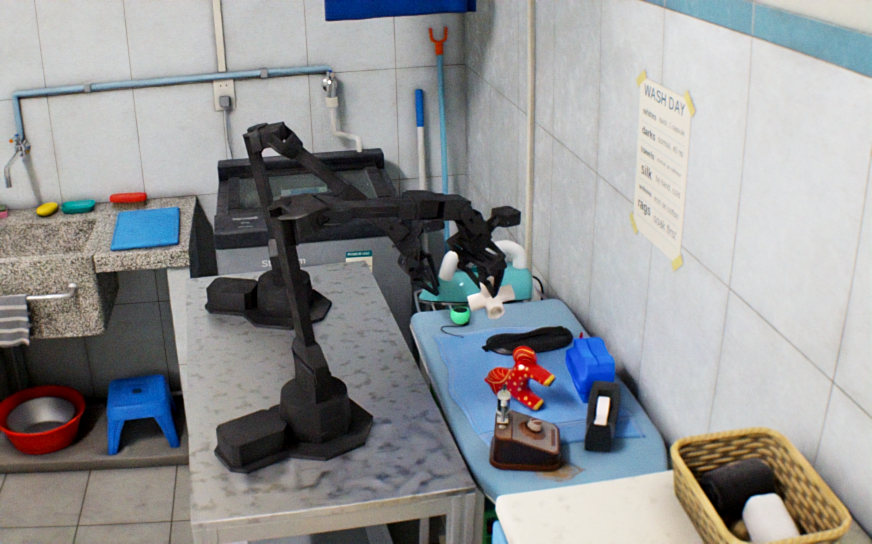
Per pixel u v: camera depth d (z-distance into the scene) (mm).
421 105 3091
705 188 1404
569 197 2102
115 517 2735
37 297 2671
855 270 1002
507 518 1081
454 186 3225
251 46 3027
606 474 1487
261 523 1445
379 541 2352
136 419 3205
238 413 1737
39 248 3042
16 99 3019
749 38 1220
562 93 2091
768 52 1171
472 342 1973
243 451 1548
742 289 1298
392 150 3170
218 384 1846
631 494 1094
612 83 1773
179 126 3102
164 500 2810
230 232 2539
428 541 2316
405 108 3124
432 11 2533
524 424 1557
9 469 2972
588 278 2005
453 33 3047
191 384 1852
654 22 1543
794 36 1100
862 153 974
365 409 1722
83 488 2884
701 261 1435
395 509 1466
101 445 3055
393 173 3197
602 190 1881
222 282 2198
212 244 3247
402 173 3199
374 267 2598
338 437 1623
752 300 1268
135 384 3118
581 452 1556
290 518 1445
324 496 1475
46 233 3026
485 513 1746
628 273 1764
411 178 3207
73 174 3136
